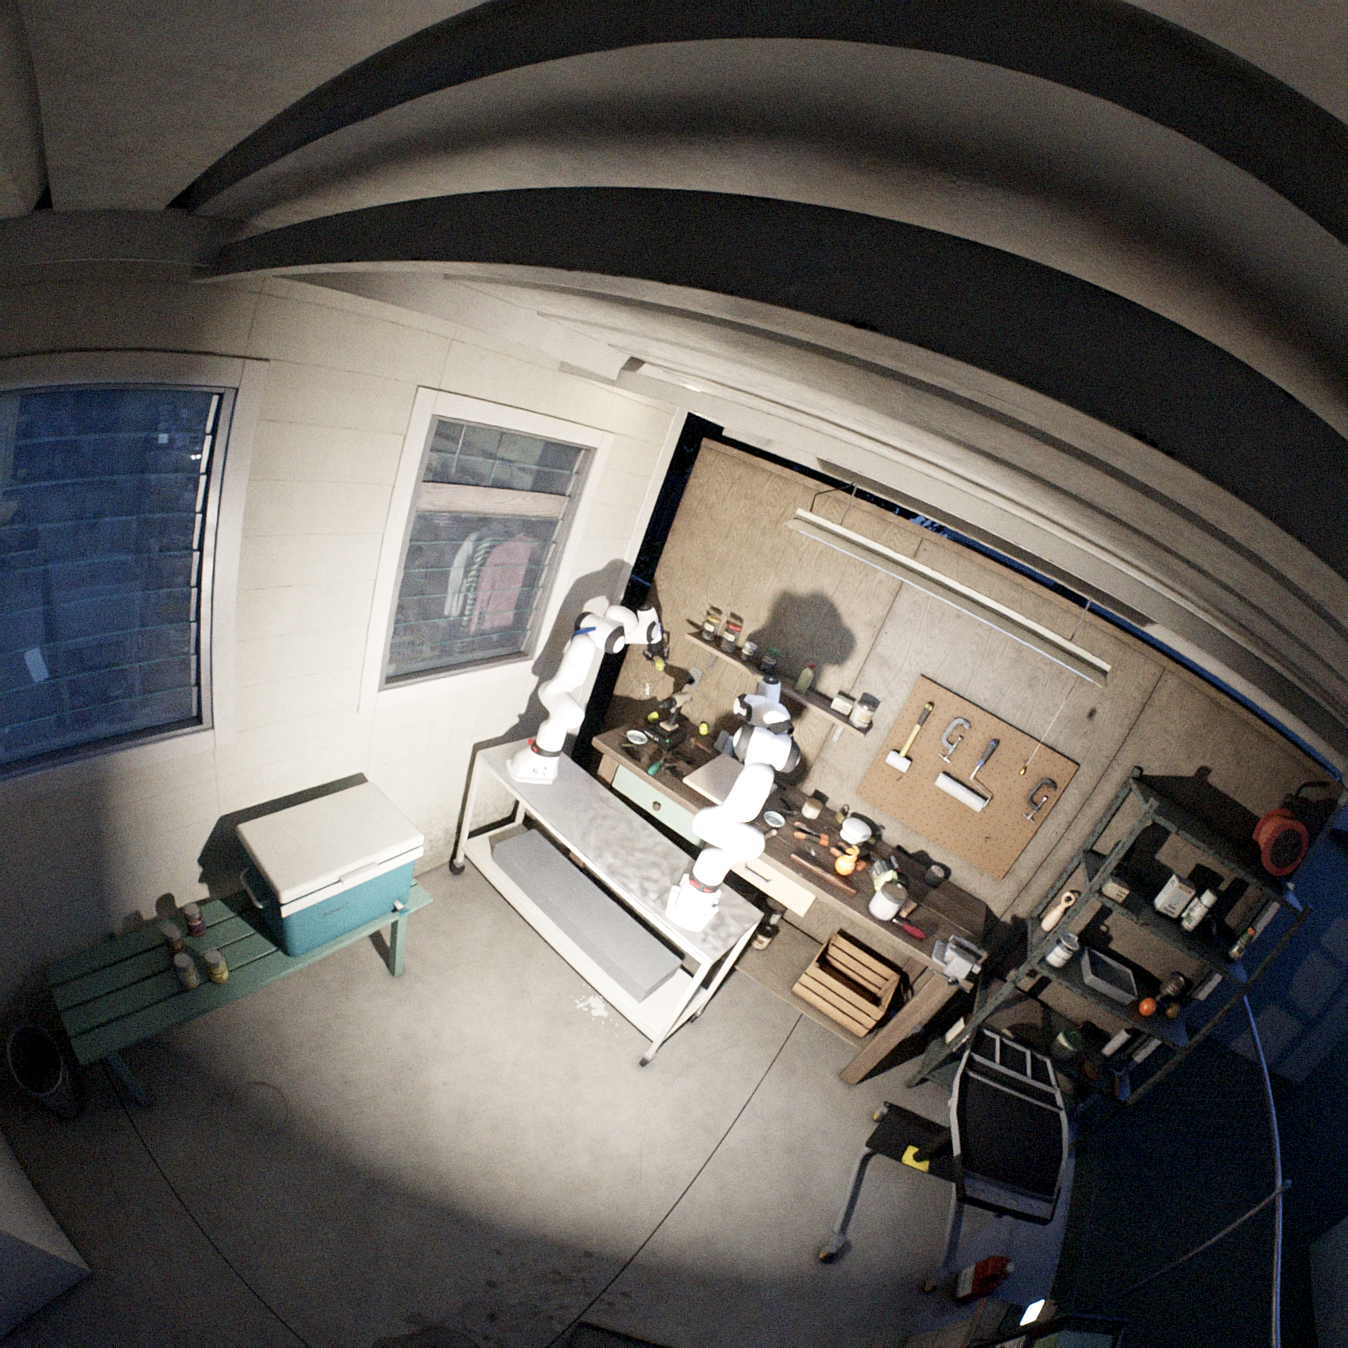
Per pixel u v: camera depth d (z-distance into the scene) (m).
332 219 0.435
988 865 2.394
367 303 1.197
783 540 2.679
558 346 1.419
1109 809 2.077
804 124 0.198
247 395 1.069
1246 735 1.745
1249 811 1.756
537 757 2.376
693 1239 1.475
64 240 0.349
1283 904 1.400
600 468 2.297
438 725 2.263
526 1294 1.128
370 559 1.636
